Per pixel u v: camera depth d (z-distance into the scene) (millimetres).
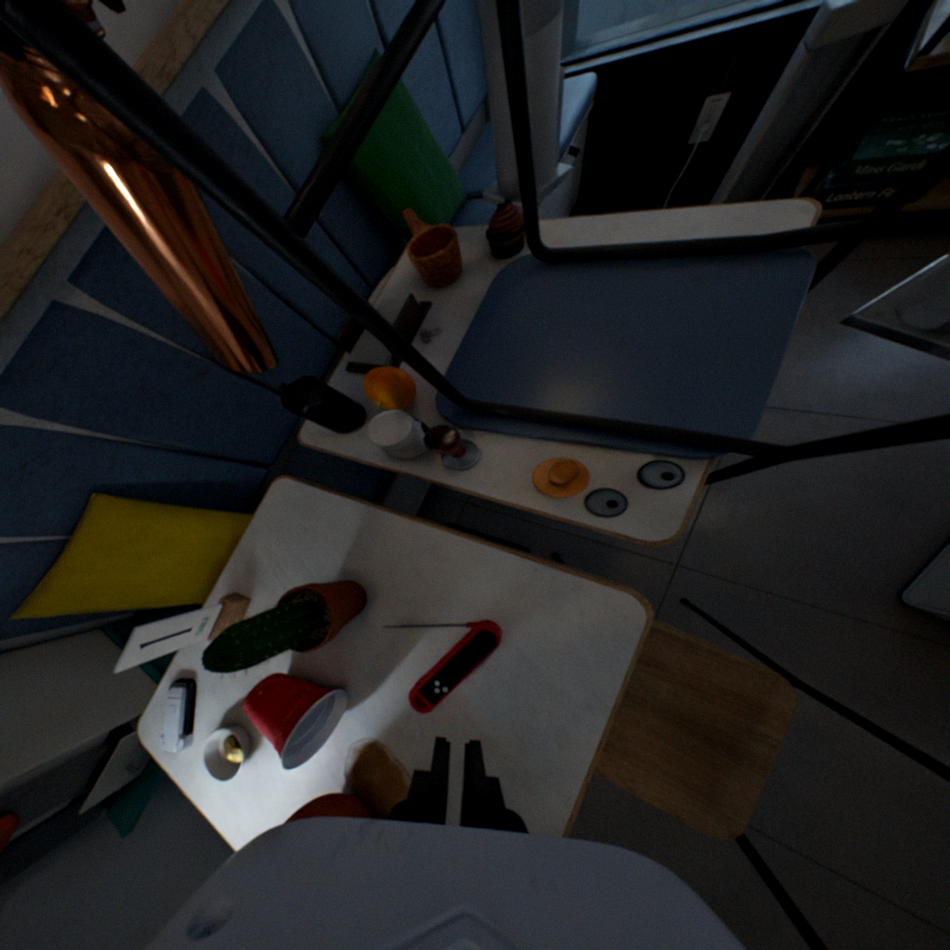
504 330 369
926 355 801
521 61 217
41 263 384
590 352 326
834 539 764
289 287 669
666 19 1423
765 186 899
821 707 696
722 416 270
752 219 319
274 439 783
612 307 331
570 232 390
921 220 884
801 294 275
